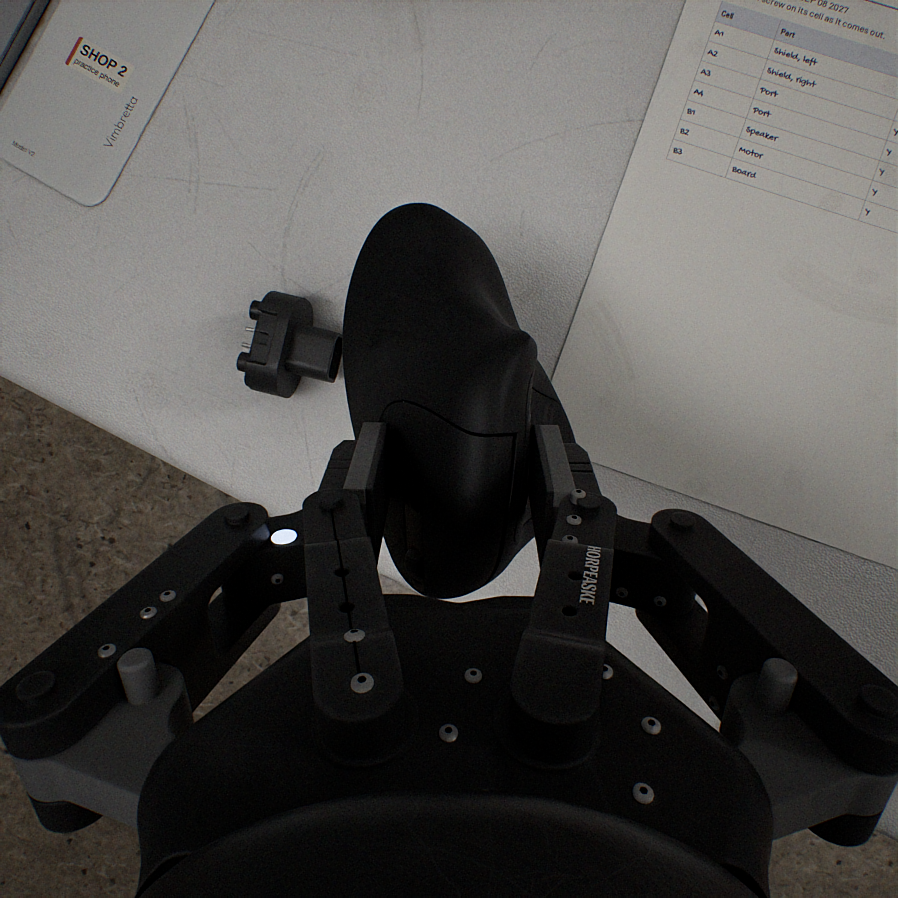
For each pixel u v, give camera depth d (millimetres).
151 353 337
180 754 89
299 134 334
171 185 338
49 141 340
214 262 336
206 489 1092
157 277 337
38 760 95
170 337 336
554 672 91
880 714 94
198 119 337
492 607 117
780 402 317
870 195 316
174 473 1096
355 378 208
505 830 53
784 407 317
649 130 323
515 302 326
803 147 318
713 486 318
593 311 323
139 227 338
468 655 105
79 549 1103
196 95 338
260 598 140
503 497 164
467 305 182
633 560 137
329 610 105
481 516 161
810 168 318
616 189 324
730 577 121
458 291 188
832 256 317
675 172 322
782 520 316
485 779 86
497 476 161
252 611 140
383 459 169
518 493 168
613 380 322
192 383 335
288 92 335
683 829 81
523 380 165
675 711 96
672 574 135
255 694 98
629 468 321
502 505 164
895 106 316
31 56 342
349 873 51
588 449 322
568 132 326
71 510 1105
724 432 318
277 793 84
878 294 315
